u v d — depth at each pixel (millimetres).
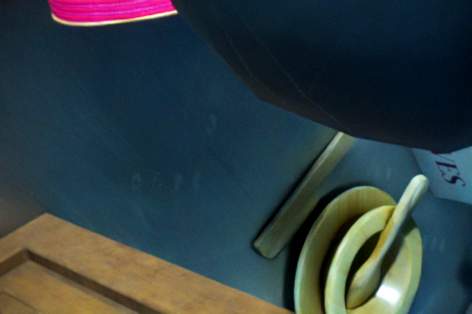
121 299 355
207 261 533
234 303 325
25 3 409
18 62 412
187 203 511
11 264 406
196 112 502
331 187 611
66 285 385
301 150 578
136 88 467
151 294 345
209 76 504
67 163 443
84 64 439
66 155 442
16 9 406
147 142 480
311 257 589
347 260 583
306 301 594
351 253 584
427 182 595
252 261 564
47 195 438
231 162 532
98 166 458
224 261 544
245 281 562
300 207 578
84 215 458
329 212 595
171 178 498
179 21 480
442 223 734
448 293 765
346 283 617
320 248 594
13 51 409
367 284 625
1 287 397
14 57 410
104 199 465
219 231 535
